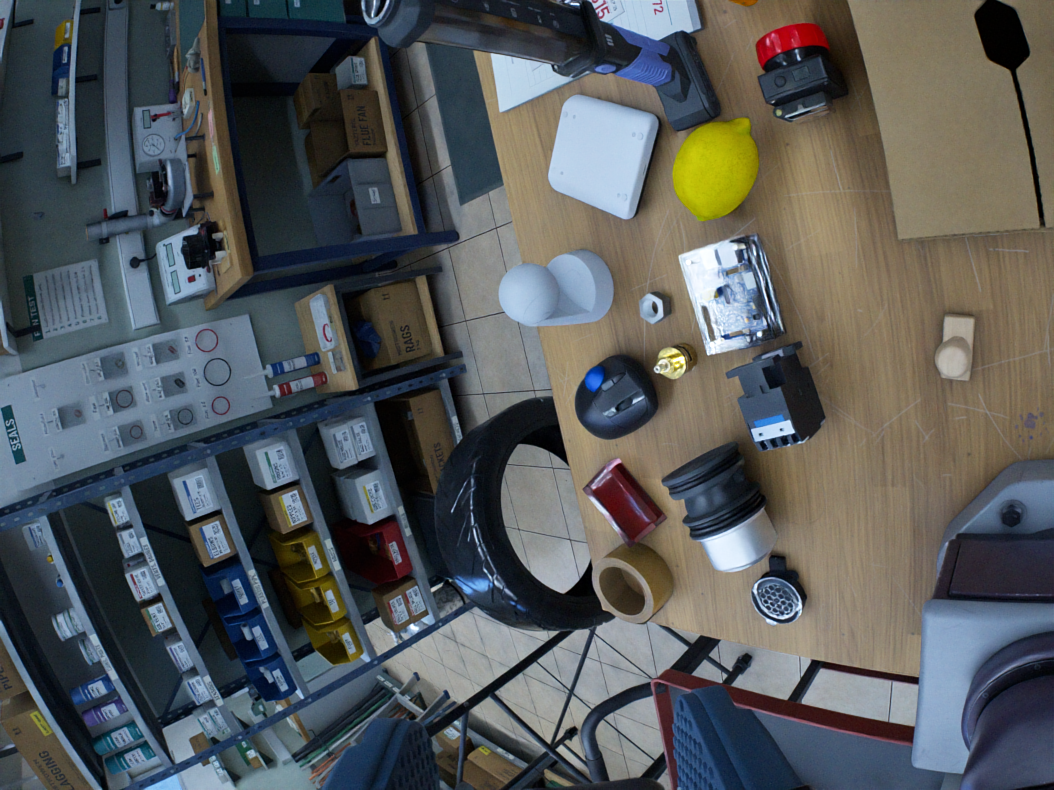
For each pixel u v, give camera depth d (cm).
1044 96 23.4
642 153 54.2
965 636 30.1
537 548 229.6
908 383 45.2
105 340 162.1
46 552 141.2
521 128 67.5
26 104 130.6
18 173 133.2
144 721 129.5
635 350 65.5
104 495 159.4
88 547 153.1
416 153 213.6
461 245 209.5
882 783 57.1
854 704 144.3
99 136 155.4
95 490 129.5
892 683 134.2
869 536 51.2
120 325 166.1
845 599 54.6
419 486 231.8
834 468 52.3
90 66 147.9
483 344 216.4
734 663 163.8
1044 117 23.9
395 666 408.3
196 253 142.5
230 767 355.1
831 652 57.1
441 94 193.7
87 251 156.2
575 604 141.1
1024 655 25.5
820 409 51.2
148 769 353.4
